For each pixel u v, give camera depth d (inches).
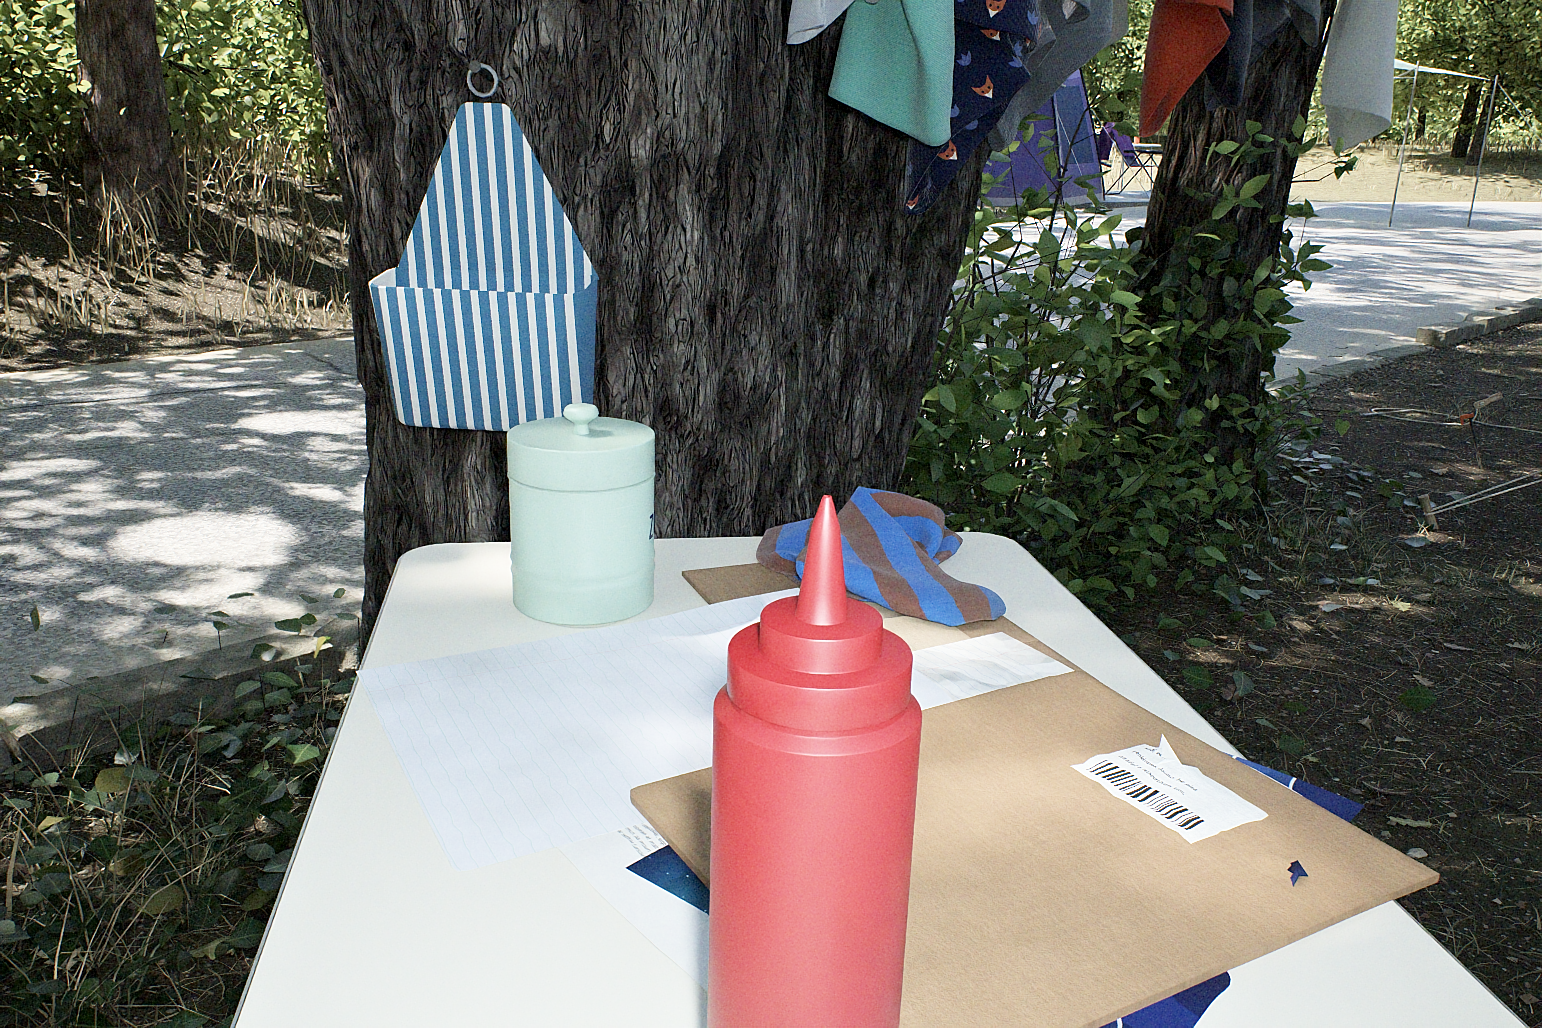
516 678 27.38
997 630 30.39
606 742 24.64
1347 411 135.85
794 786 12.18
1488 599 110.58
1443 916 65.60
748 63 46.01
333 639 90.86
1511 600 110.55
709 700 26.54
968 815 22.09
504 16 43.15
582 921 19.32
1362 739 84.45
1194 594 109.66
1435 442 166.10
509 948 18.65
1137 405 124.97
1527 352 238.29
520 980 17.98
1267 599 109.00
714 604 31.21
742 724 12.47
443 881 20.22
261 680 84.50
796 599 13.18
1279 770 76.84
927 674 27.54
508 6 43.05
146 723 74.39
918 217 69.18
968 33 55.80
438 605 31.35
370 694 26.45
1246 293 117.76
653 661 28.43
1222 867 20.85
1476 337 254.11
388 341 42.74
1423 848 71.80
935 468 89.21
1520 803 76.91
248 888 64.60
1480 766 81.25
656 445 48.44
